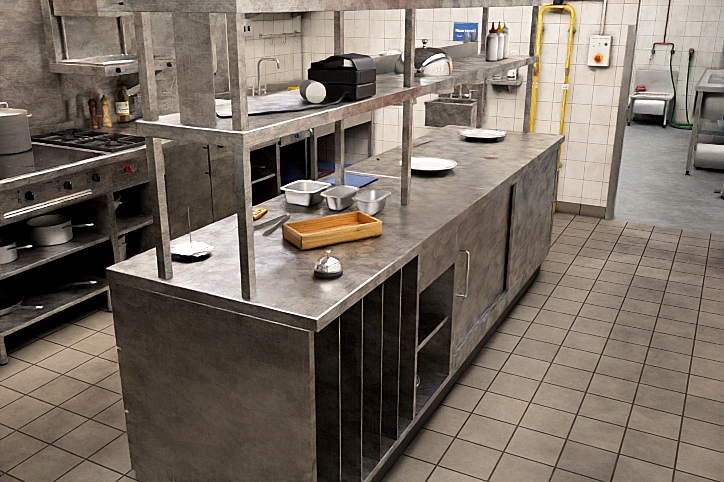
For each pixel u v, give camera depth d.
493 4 3.269
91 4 3.829
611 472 2.604
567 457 2.689
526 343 3.579
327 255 2.048
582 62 5.364
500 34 3.794
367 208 2.597
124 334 2.153
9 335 3.644
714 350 3.515
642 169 7.265
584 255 4.814
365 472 2.335
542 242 4.245
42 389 3.143
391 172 3.282
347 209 2.702
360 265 2.135
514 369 3.327
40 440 2.780
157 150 1.907
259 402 1.960
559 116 5.561
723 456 2.698
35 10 3.980
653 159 7.723
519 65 3.823
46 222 3.811
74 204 3.875
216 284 1.989
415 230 2.460
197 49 1.767
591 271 4.531
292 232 2.295
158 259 2.009
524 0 3.714
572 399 3.079
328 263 2.025
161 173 1.934
